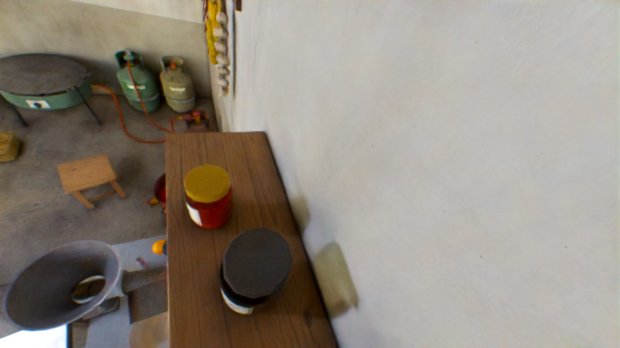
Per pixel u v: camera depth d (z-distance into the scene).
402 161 0.197
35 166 1.782
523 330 0.132
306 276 0.418
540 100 0.112
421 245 0.190
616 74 0.091
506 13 0.120
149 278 0.760
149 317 0.777
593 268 0.103
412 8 0.169
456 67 0.146
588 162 0.101
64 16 1.847
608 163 0.096
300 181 0.429
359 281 0.286
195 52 2.414
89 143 2.035
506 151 0.128
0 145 1.789
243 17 0.687
